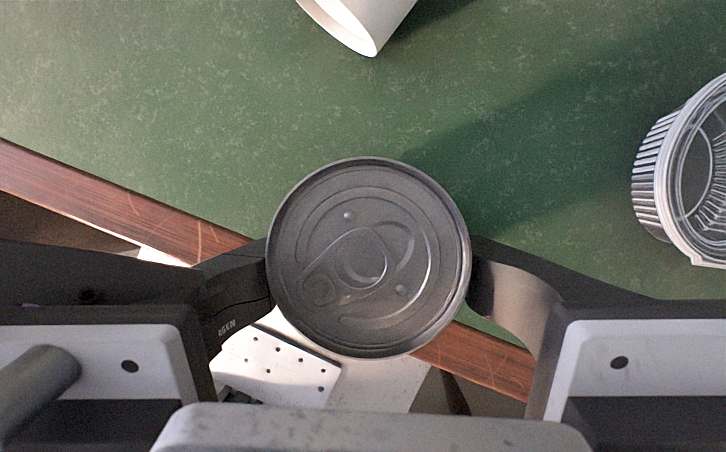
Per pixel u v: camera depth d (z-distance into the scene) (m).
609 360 0.052
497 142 0.195
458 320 0.205
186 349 0.058
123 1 0.200
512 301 0.099
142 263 0.081
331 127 0.199
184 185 0.207
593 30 0.187
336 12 0.179
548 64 0.190
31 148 0.211
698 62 0.185
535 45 0.189
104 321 0.057
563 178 0.194
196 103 0.203
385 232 0.105
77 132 0.208
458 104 0.194
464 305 0.204
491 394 0.926
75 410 0.054
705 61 0.185
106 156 0.209
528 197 0.196
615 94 0.189
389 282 0.106
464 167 0.197
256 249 0.114
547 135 0.193
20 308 0.061
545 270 0.093
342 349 0.107
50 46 0.205
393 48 0.194
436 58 0.193
